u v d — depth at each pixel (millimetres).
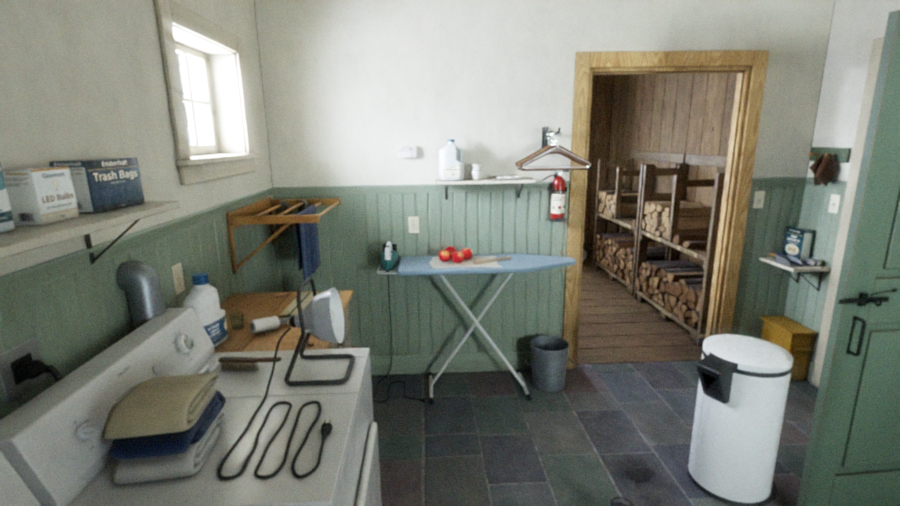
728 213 3262
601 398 3060
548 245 3248
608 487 2287
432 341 3375
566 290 3311
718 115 4149
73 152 1329
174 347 1463
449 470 2420
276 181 3070
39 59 1219
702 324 3744
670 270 4329
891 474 2020
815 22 2987
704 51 2979
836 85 2967
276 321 1901
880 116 1642
